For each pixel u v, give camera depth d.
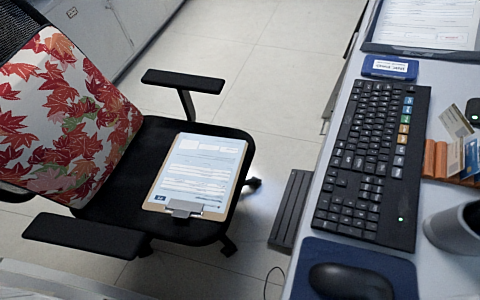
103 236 0.635
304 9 2.180
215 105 1.683
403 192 0.529
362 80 0.702
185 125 1.018
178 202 0.840
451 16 0.824
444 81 0.707
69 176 0.741
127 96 1.744
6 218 1.338
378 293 0.434
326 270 0.450
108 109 0.810
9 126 0.608
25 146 0.634
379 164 0.560
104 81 0.810
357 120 0.626
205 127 1.012
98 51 1.542
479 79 0.705
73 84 0.713
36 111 0.644
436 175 0.553
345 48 1.921
